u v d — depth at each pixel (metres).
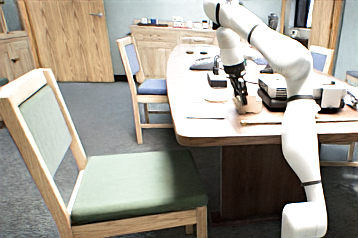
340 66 5.714
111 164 1.266
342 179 2.362
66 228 0.970
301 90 0.827
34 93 1.022
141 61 4.611
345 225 1.821
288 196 1.792
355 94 1.271
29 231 1.600
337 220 1.863
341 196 2.127
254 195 1.732
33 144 0.851
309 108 0.801
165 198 1.063
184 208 1.093
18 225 1.638
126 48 2.511
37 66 4.618
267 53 0.802
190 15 4.943
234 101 1.253
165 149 2.671
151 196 1.065
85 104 3.758
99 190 1.079
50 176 0.910
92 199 1.026
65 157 2.408
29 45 3.355
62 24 4.449
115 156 1.337
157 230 1.672
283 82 1.168
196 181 1.181
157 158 1.345
